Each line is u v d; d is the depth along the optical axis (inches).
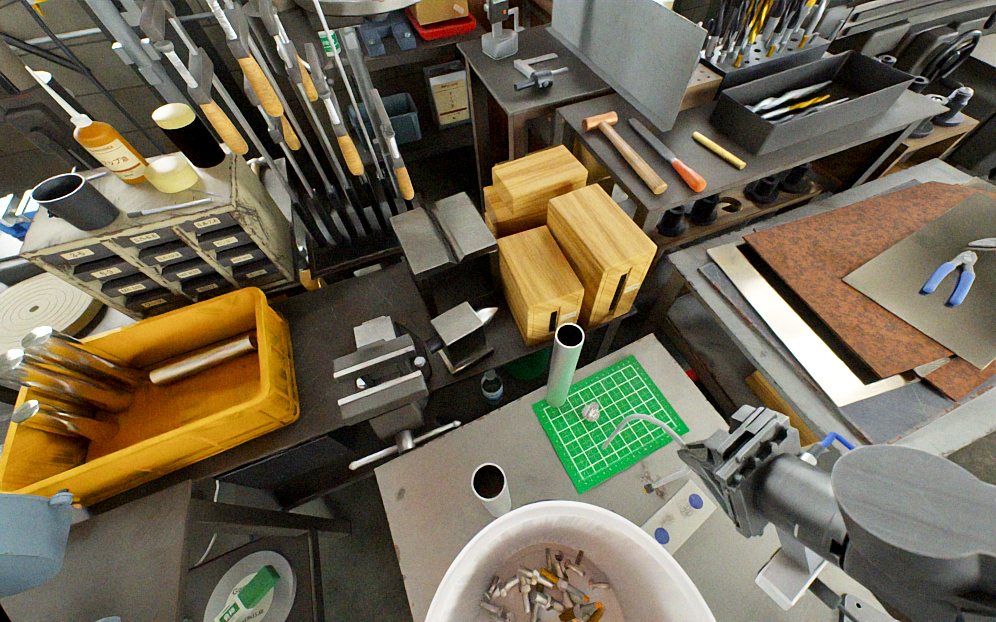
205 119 73.42
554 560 22.74
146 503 26.35
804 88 39.62
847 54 39.95
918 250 30.38
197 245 33.17
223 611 36.68
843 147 38.13
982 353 25.38
